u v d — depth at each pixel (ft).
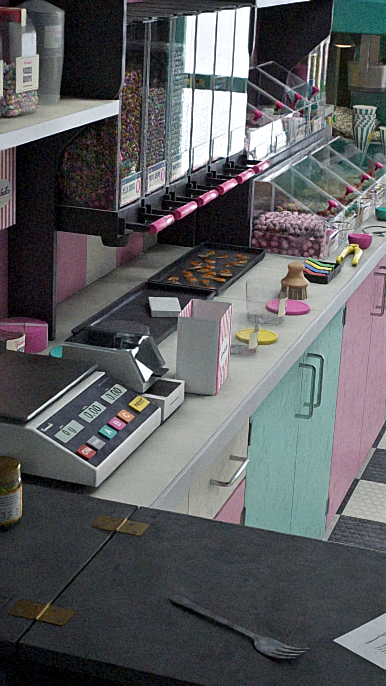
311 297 10.284
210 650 4.880
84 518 5.916
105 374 7.425
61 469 6.575
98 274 10.513
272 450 9.421
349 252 11.669
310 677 4.732
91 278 10.379
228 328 8.203
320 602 5.270
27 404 6.747
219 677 4.706
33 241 8.735
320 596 5.318
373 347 13.311
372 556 5.683
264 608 5.203
